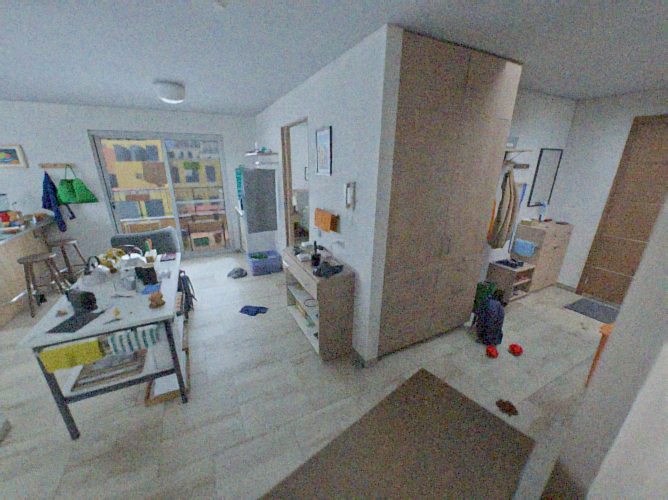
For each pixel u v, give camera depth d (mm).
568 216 3461
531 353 2404
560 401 1916
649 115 2710
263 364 2273
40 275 3503
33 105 3327
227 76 2385
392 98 1606
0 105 3203
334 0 1251
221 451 1585
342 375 2158
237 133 4453
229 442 1637
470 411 1355
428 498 1001
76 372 1755
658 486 780
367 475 1077
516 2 1252
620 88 2670
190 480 1437
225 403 1903
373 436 1232
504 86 1992
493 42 1680
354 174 1967
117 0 1241
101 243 4069
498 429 1262
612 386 961
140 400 1921
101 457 1544
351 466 1109
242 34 1591
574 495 1118
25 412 1815
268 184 3669
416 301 2276
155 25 1477
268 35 1604
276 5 1292
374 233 1852
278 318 2941
